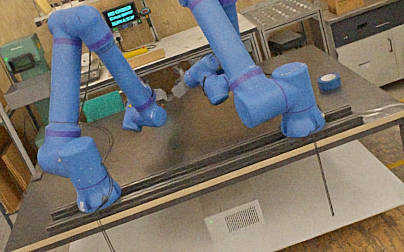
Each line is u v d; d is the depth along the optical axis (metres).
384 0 3.766
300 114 2.175
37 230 2.274
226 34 2.162
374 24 3.829
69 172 2.128
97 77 3.620
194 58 3.655
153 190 2.192
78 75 2.271
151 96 2.626
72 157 2.082
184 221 2.905
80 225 2.196
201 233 2.750
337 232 2.771
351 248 2.627
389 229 2.667
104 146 2.922
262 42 3.691
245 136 2.478
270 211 2.736
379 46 3.887
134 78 2.340
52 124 2.239
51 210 2.316
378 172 2.753
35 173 2.787
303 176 2.944
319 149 2.245
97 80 3.643
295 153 2.222
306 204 2.694
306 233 2.483
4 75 4.208
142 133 2.921
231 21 2.415
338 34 3.813
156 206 2.220
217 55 2.189
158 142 2.736
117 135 3.014
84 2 3.633
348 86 2.632
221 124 2.694
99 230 2.219
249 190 2.678
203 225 2.811
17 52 3.748
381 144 3.429
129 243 2.876
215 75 2.626
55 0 4.057
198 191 2.226
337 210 2.569
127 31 4.235
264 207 2.787
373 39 3.859
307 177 2.922
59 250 3.478
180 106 3.125
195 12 2.218
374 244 2.602
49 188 2.636
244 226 2.627
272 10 4.036
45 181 2.733
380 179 2.691
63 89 2.229
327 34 3.908
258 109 2.074
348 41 3.846
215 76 2.621
